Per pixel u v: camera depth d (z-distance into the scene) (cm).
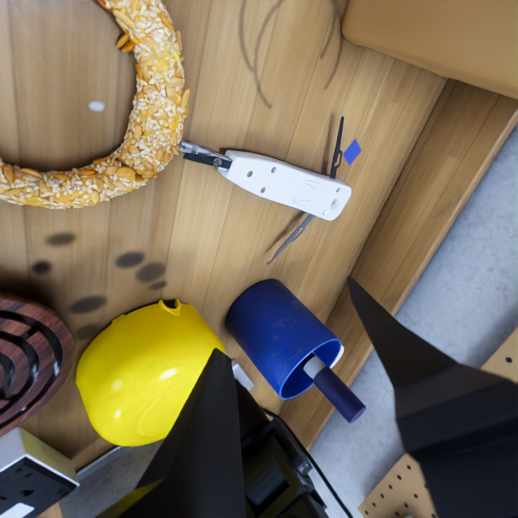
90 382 24.4
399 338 10.1
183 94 18.0
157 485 11.5
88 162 18.6
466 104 33.3
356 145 31.5
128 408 23.4
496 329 37.1
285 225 32.0
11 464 24.6
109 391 23.3
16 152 16.4
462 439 6.3
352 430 54.0
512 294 35.6
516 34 16.5
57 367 24.2
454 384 7.2
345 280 46.6
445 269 40.1
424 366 8.9
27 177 16.3
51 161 17.5
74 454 32.5
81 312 23.8
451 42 18.5
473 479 6.2
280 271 35.8
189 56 18.6
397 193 39.7
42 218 18.8
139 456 36.4
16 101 15.4
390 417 48.5
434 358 8.9
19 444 25.3
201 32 18.3
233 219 27.5
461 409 6.4
